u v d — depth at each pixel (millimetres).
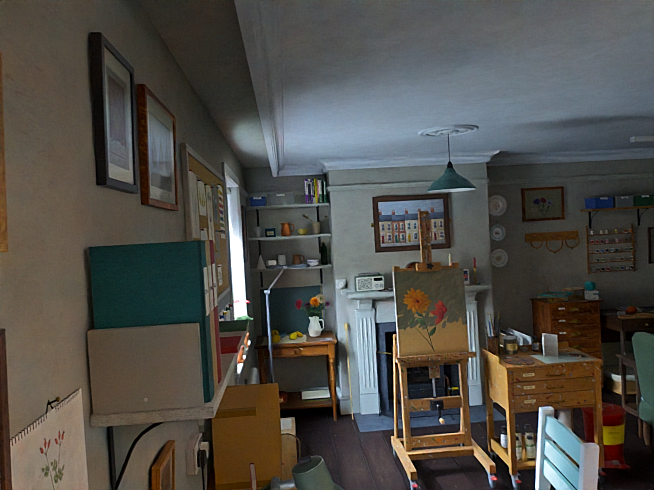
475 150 5121
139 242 1404
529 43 2108
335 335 5560
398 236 5234
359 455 4265
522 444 3922
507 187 5678
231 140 3858
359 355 5200
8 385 719
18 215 773
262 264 5392
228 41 1903
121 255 1013
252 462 2132
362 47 2045
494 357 3707
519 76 2582
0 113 687
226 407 2164
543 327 5472
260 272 5367
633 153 5722
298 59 2144
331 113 3160
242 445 2128
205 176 2583
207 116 2894
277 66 2108
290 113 3099
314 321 5271
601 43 2158
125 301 1015
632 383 5334
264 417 2132
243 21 1483
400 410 5260
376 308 5216
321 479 859
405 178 5243
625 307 5685
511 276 5703
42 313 830
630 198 5558
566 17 1857
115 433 1132
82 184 1028
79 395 945
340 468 4051
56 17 951
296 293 5519
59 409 862
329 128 3616
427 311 3910
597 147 5411
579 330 5349
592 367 3586
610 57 2356
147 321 1019
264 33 1689
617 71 2592
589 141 4948
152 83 1656
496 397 3783
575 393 3582
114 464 1099
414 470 3591
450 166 3930
